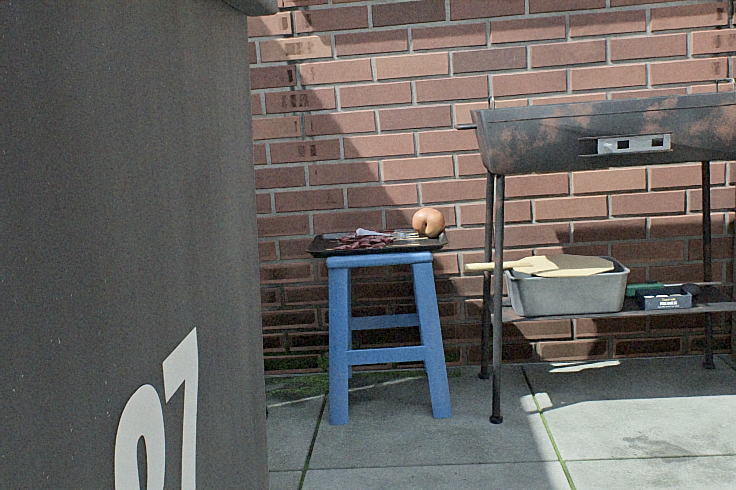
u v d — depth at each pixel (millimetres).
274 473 1649
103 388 262
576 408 1871
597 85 2025
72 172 240
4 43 200
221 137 443
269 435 1848
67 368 234
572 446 1672
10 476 199
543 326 2173
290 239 2173
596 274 1784
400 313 2195
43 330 219
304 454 1731
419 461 1654
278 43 2060
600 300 1808
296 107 2093
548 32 2006
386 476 1597
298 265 2185
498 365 1799
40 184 218
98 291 259
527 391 2000
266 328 2233
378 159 2110
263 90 2092
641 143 1679
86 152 251
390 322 2146
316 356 2240
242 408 488
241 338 489
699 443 1642
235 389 468
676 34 1986
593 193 2088
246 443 498
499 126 1691
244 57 514
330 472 1633
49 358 222
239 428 478
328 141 2105
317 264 2182
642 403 1871
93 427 253
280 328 2230
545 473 1559
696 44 1987
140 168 303
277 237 2176
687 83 2011
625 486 1487
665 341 2158
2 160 198
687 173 2057
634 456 1607
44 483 218
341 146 2109
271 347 2244
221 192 441
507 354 2198
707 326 2031
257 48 2070
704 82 2008
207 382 401
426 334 1844
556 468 1577
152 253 316
